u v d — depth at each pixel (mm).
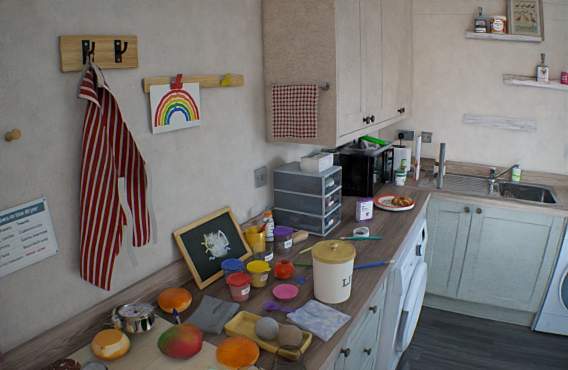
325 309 1016
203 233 1239
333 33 1260
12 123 649
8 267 664
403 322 1519
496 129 2291
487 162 2390
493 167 2257
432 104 2506
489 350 1837
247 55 1360
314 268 1069
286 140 1503
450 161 2528
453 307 2265
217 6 1166
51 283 776
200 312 1018
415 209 1817
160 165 1069
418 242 1661
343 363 1037
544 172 2148
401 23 2134
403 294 1438
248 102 1412
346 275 1040
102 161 788
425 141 2605
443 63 2372
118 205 801
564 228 1693
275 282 1193
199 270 1170
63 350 787
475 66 2250
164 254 1126
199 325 956
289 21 1340
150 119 1009
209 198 1290
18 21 607
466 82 2320
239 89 1351
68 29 725
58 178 776
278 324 932
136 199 986
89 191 793
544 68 1904
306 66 1359
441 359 1838
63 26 711
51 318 776
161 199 1090
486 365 1721
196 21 1096
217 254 1255
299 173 1514
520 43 2021
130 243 810
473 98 2325
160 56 998
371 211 1683
